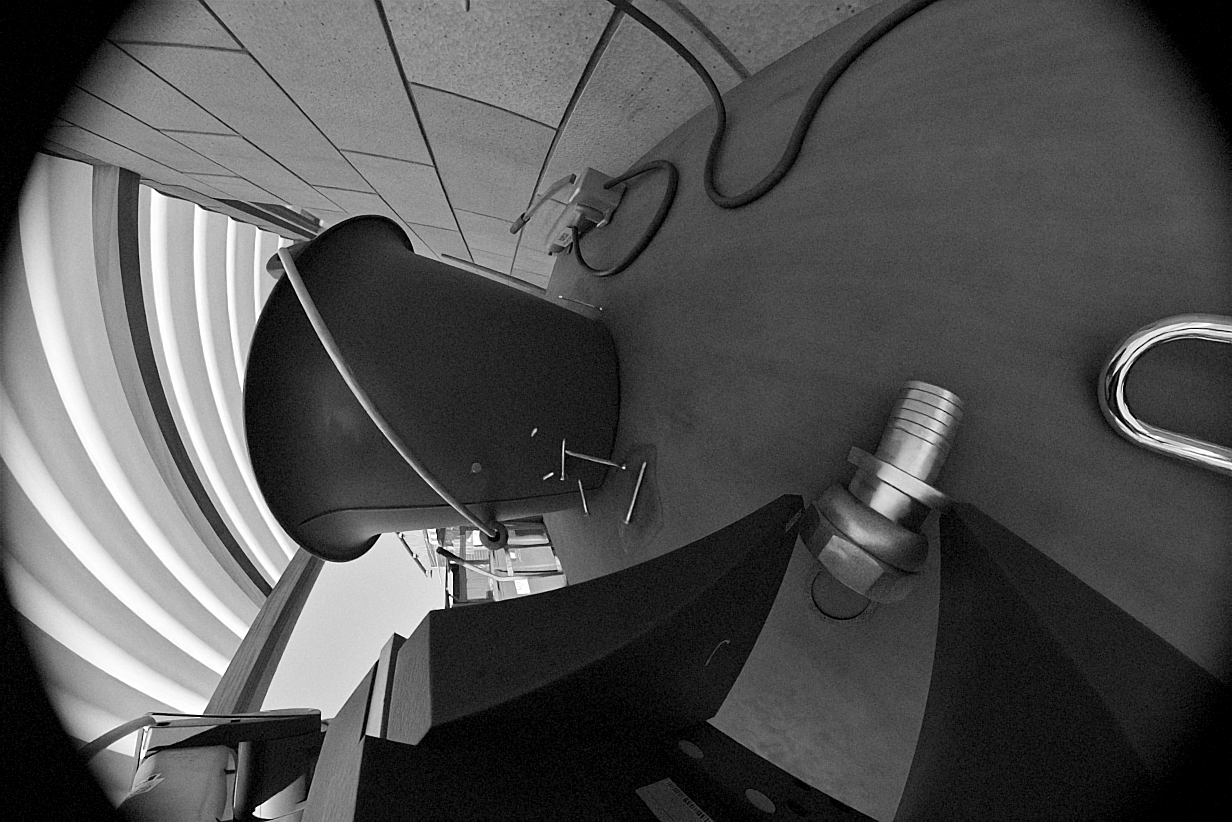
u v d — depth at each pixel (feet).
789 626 0.243
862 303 0.225
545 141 0.850
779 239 0.322
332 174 0.705
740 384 0.384
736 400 0.388
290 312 0.169
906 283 0.175
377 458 0.317
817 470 0.268
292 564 1.650
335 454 0.258
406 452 0.272
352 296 0.266
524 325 0.538
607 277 0.885
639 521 0.565
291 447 0.191
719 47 0.292
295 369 0.189
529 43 0.297
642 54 0.353
